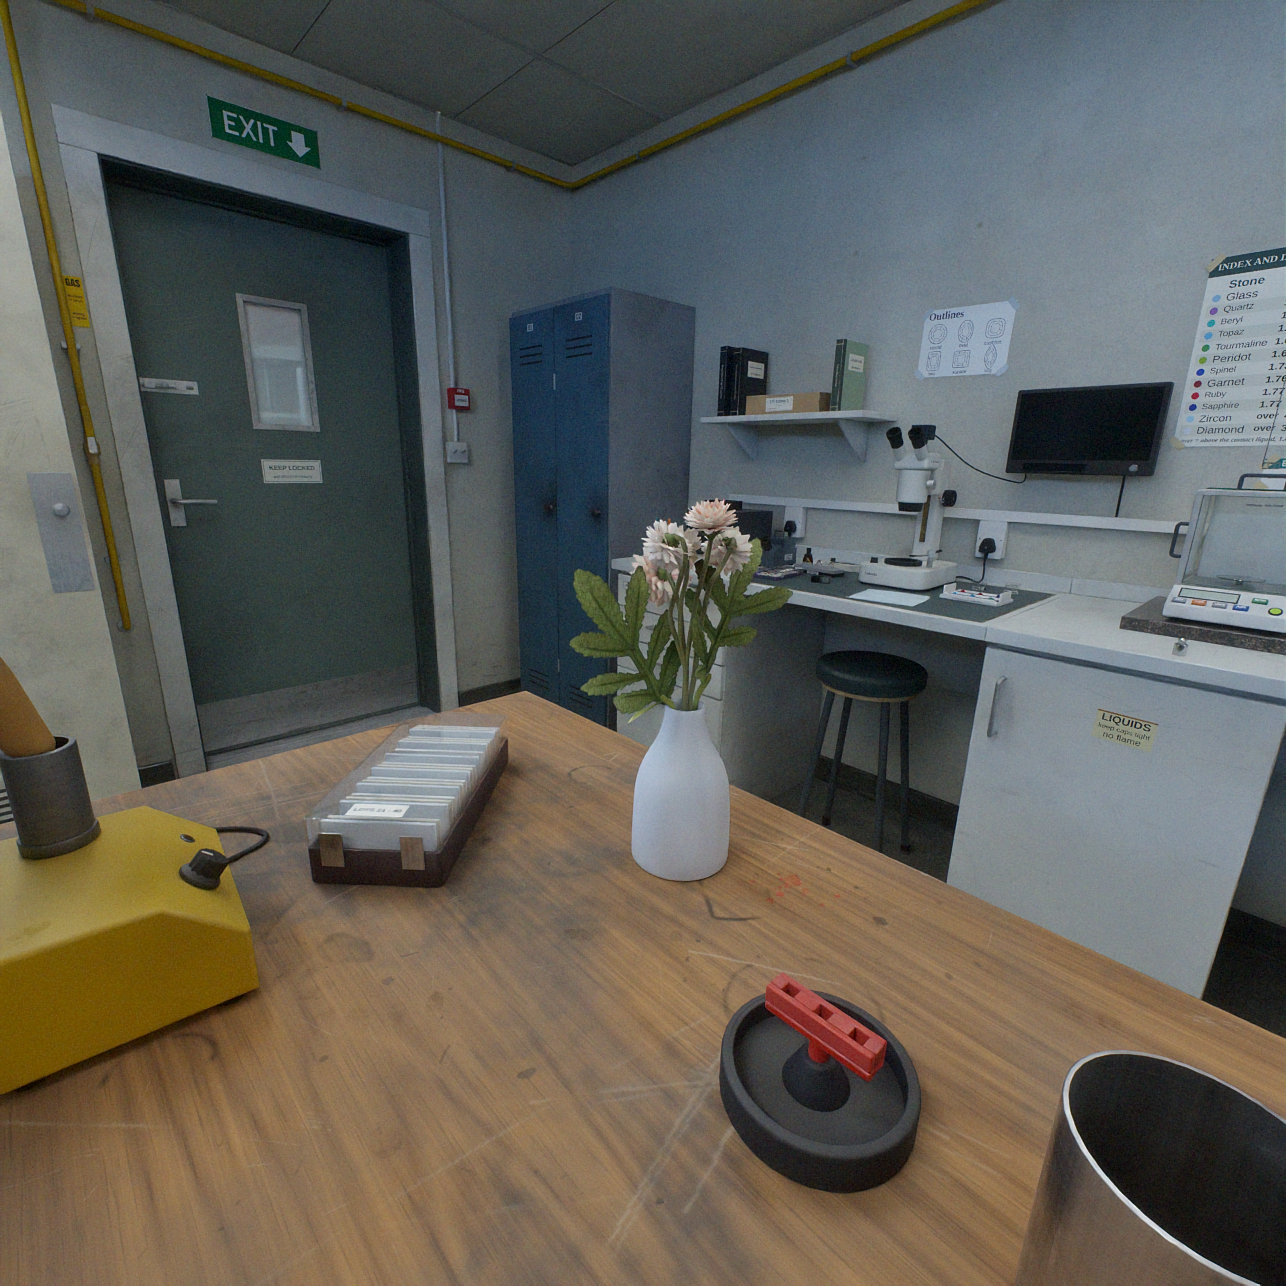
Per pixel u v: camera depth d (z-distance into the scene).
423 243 2.633
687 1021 0.357
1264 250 1.475
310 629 2.835
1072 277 1.738
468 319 2.842
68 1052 0.314
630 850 0.514
